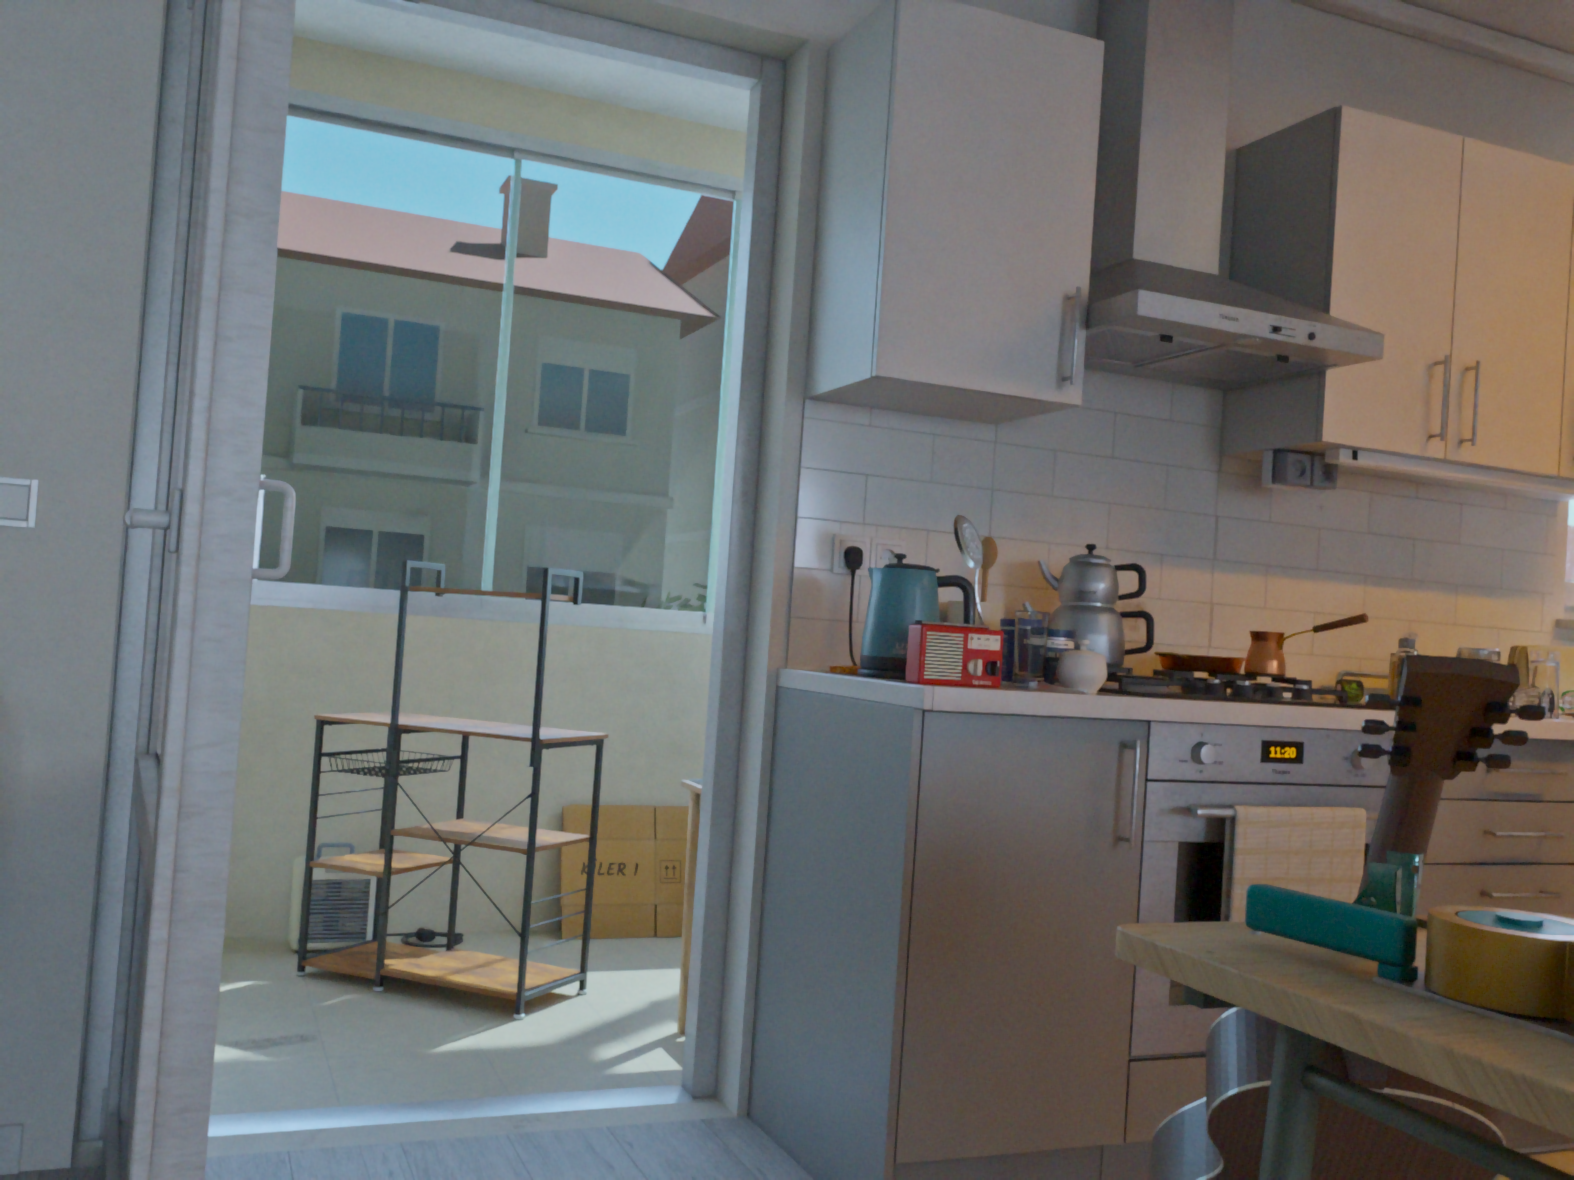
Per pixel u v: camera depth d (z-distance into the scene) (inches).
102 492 94.31
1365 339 111.67
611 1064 122.89
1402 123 121.30
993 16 105.69
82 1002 93.94
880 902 93.61
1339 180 118.63
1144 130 117.23
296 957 152.54
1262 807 99.59
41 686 92.96
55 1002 93.33
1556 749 113.74
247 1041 122.63
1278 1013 36.84
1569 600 152.97
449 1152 100.53
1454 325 123.69
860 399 112.52
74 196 93.64
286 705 161.94
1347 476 135.54
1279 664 112.36
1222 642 129.84
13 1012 92.40
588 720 175.61
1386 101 137.68
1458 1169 57.43
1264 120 131.93
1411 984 37.43
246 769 160.32
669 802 179.72
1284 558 132.60
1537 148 145.55
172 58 100.24
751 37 114.34
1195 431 128.59
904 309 102.87
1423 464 123.93
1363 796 105.95
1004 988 93.96
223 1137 100.59
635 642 177.93
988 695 92.08
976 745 93.09
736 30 113.20
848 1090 95.97
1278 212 124.87
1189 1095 99.82
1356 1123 56.88
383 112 165.94
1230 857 99.37
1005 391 106.18
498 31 111.25
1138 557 126.22
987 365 105.57
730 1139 106.76
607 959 160.91
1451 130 140.97
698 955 116.25
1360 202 119.53
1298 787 103.55
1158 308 103.99
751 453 117.27
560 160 175.02
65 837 93.52
